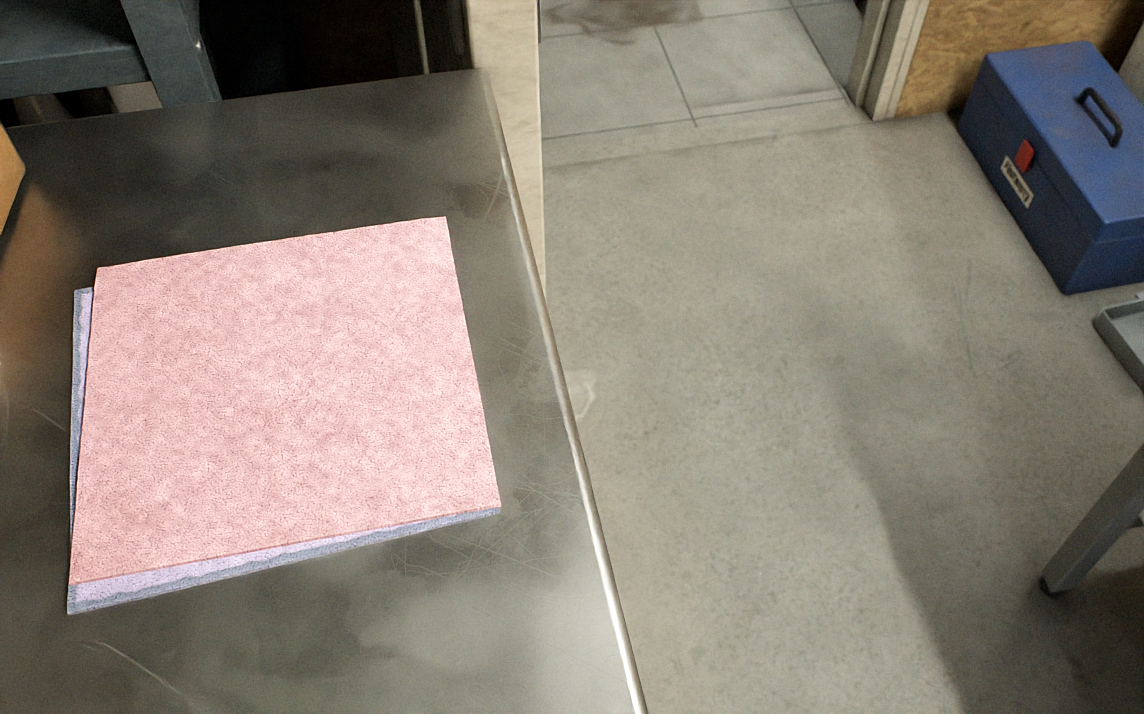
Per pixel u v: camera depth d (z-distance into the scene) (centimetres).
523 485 49.6
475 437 50.7
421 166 63.0
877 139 193.1
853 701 130.0
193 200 61.1
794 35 212.1
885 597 138.4
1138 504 118.6
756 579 139.9
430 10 120.2
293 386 52.5
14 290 56.9
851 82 198.7
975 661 133.2
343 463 49.8
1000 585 139.5
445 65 106.1
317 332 54.6
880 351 163.2
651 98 199.9
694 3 218.6
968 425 154.9
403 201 61.1
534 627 45.4
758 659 133.2
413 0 156.5
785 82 203.0
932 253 175.8
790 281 171.9
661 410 156.3
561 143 192.1
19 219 60.1
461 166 63.0
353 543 47.5
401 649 44.8
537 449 50.9
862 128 195.0
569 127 194.8
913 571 140.7
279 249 58.1
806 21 215.0
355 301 55.9
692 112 197.5
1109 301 169.6
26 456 50.5
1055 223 169.0
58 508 48.8
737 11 217.0
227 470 49.6
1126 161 164.8
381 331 54.7
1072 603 138.0
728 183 185.9
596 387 158.8
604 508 146.3
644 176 186.9
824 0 219.4
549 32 212.4
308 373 53.0
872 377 160.2
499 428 51.6
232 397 52.1
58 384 53.1
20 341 54.8
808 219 180.6
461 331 54.7
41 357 54.1
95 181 62.1
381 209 60.7
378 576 46.8
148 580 46.4
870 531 144.3
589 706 43.3
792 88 201.9
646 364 161.5
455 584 46.6
